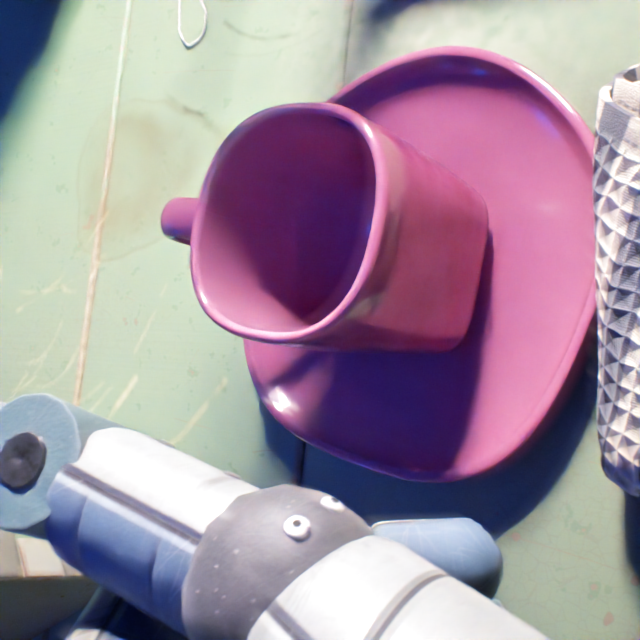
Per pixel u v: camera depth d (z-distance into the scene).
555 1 0.384
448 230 0.343
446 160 0.397
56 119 0.570
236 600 0.107
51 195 0.562
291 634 0.100
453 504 0.378
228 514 0.113
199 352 0.472
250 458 0.443
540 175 0.369
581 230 0.353
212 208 0.364
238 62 0.486
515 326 0.367
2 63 0.613
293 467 0.427
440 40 0.414
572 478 0.351
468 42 0.406
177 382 0.478
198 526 0.114
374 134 0.318
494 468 0.370
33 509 0.126
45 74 0.583
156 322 0.494
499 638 0.096
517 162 0.376
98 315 0.521
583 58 0.373
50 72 0.581
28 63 0.596
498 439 0.356
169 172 0.504
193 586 0.111
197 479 0.119
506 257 0.374
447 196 0.343
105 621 0.125
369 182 0.395
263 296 0.379
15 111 0.596
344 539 0.110
